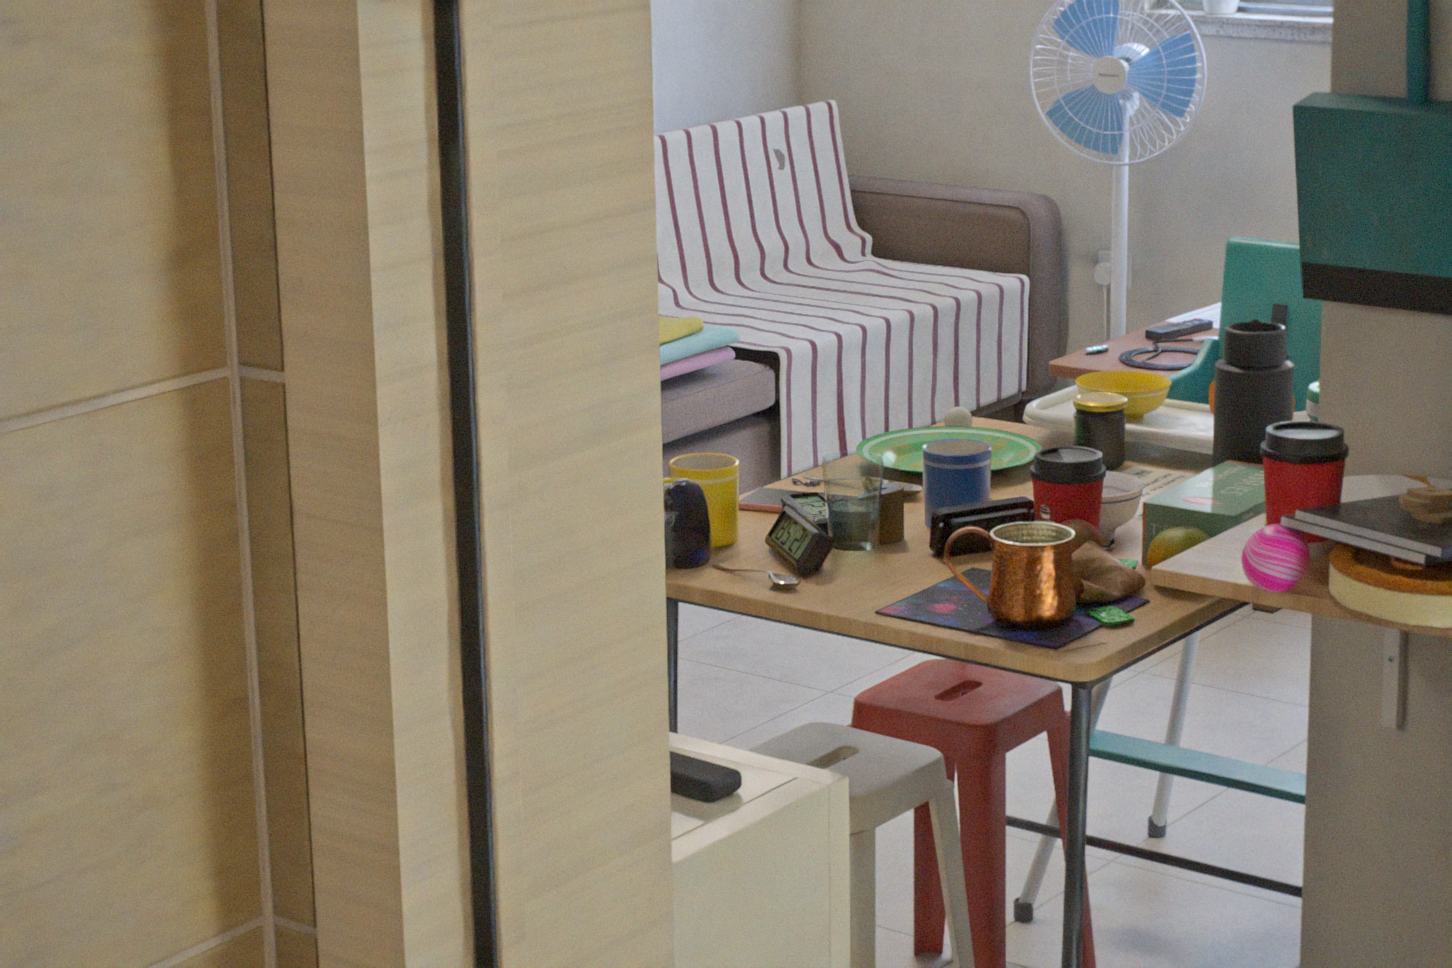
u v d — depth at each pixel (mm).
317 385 1004
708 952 1324
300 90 978
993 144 6859
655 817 1149
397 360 993
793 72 7125
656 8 6668
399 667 1016
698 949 1318
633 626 1120
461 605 1033
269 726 1060
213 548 1034
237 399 1033
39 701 980
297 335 1005
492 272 1006
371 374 987
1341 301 3123
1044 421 3853
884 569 3330
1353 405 3163
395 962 1044
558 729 1092
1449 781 3191
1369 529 2730
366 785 1033
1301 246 3126
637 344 1097
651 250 1096
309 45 971
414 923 1042
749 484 5891
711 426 5729
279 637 1046
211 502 1030
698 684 5239
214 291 1017
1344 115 3034
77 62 954
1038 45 6728
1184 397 4148
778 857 1359
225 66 999
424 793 1036
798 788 1380
